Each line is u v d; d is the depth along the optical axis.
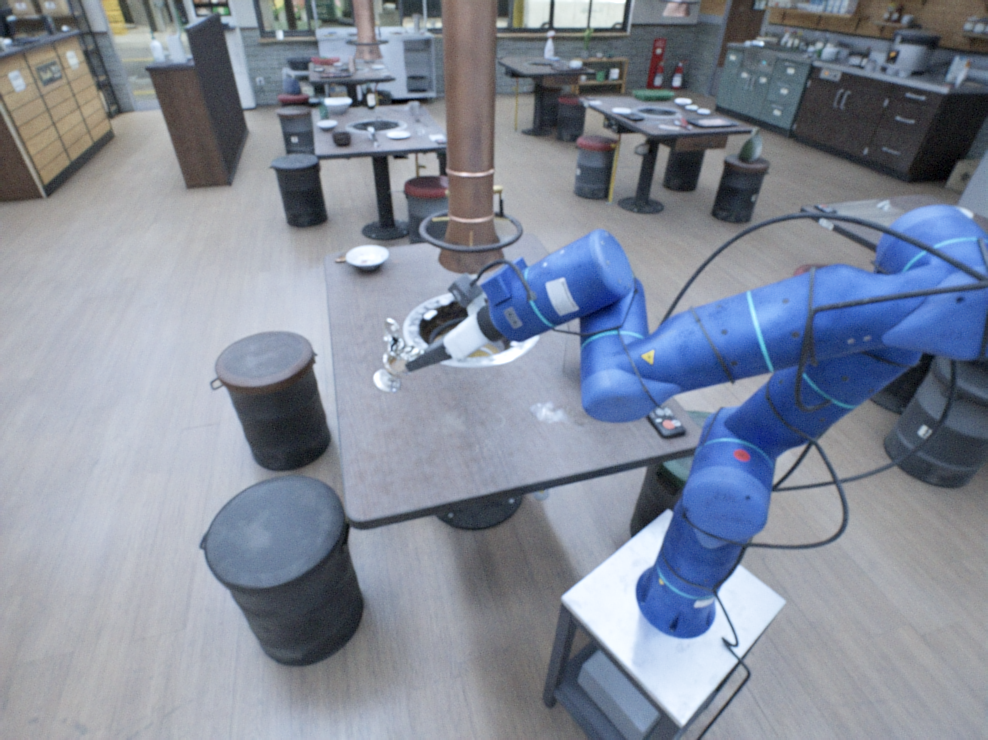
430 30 7.420
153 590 1.606
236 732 1.309
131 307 2.932
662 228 3.942
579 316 0.730
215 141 4.338
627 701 1.159
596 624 1.000
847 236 2.140
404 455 1.109
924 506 1.906
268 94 7.245
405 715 1.350
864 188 4.812
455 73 1.069
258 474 1.985
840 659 1.472
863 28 5.704
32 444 2.084
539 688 1.407
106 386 2.380
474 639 1.509
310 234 3.754
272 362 1.801
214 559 1.211
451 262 1.314
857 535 1.805
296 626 1.312
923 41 4.772
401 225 3.856
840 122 5.465
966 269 0.485
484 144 1.158
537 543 1.768
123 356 2.565
